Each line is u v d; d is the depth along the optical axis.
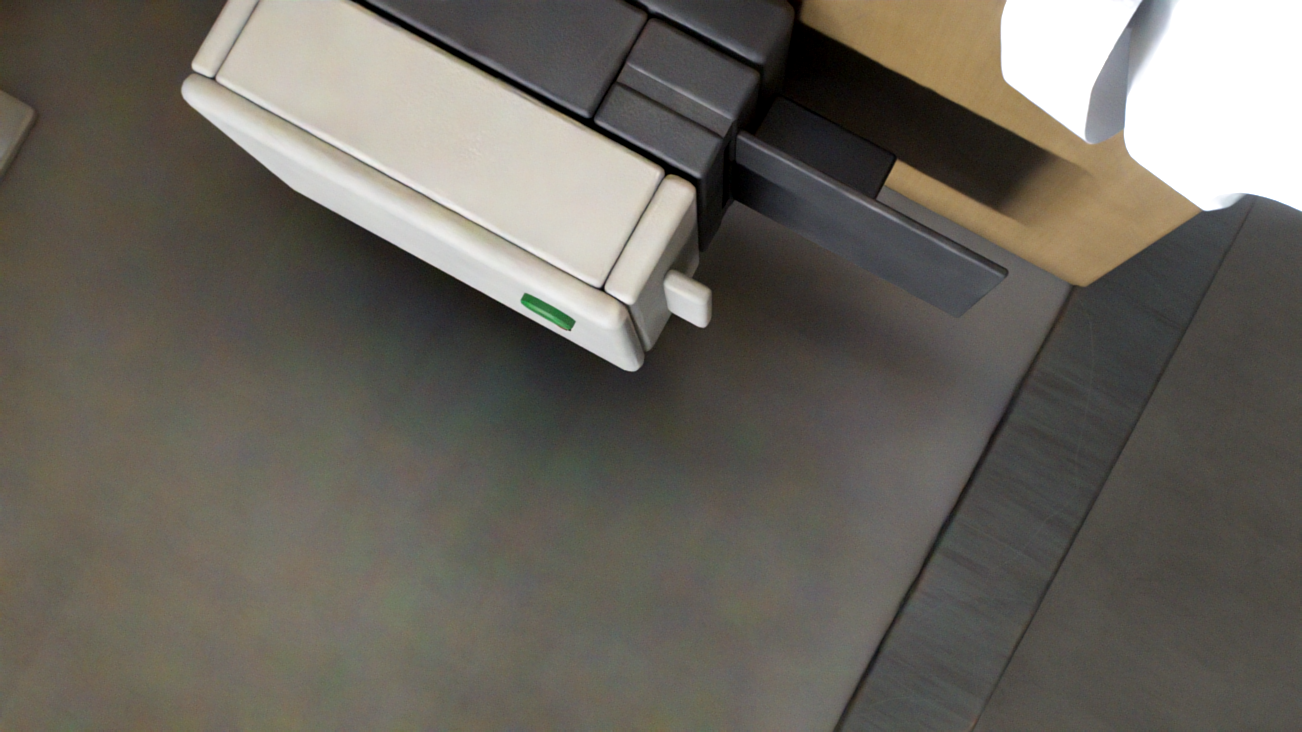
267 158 0.634
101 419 0.784
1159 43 0.114
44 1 0.804
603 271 0.567
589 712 0.763
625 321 0.570
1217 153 0.116
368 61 0.577
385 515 0.775
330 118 0.575
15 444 0.784
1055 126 0.577
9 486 0.782
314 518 0.776
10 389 0.787
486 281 0.645
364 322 0.784
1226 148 0.115
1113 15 0.111
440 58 0.576
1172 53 0.112
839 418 0.772
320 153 0.574
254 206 0.791
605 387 0.777
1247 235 1.958
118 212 0.793
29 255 0.793
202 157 0.794
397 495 0.776
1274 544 1.923
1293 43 0.106
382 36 0.577
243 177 0.793
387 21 0.579
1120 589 1.924
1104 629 1.920
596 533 0.771
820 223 0.657
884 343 0.775
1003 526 0.755
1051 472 0.757
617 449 0.774
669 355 0.778
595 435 0.775
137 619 0.774
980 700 0.748
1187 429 1.939
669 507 0.771
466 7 0.577
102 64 0.800
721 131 0.571
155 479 0.780
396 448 0.778
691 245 0.647
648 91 0.574
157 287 0.789
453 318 0.783
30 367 0.787
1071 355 0.762
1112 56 0.151
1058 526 0.754
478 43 0.576
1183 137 0.118
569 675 0.765
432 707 0.766
